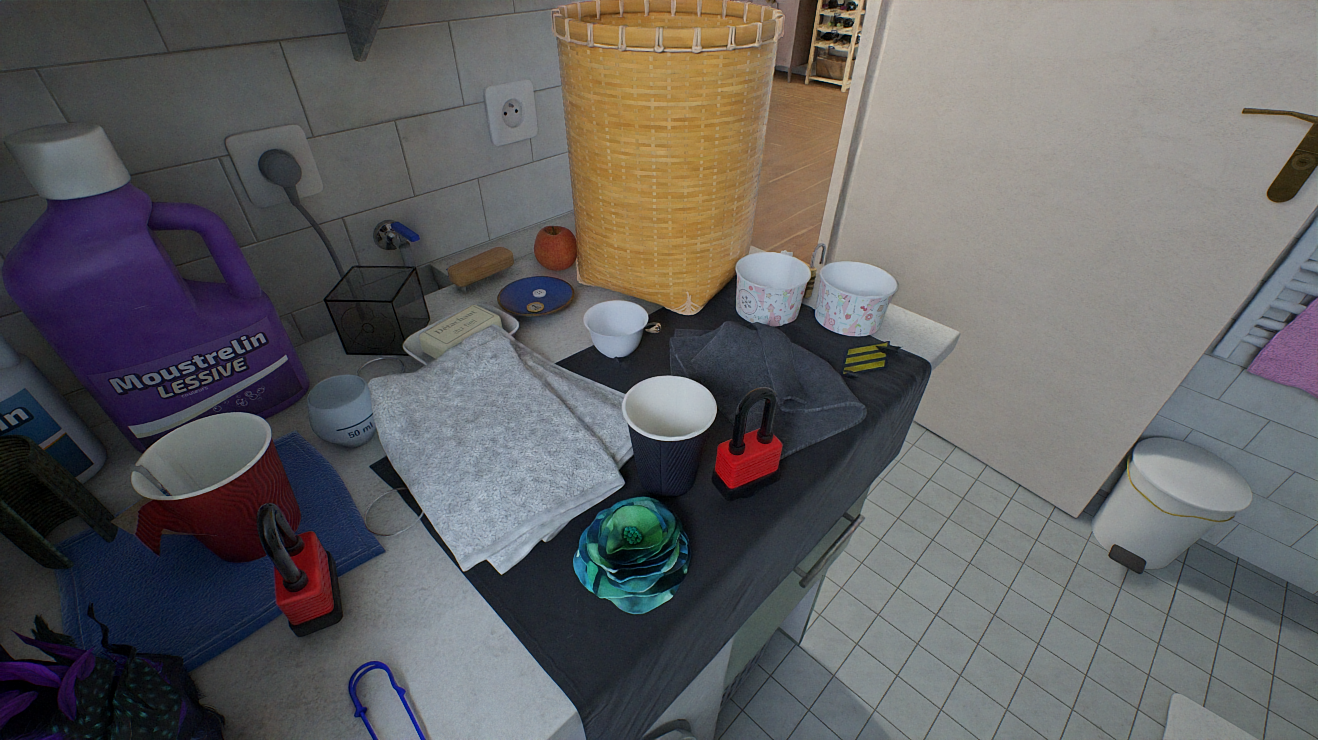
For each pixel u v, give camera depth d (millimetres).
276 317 574
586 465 515
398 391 551
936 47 1404
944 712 1224
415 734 374
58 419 500
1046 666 1300
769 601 814
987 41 1317
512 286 782
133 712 271
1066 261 1371
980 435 1734
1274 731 1202
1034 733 1194
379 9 579
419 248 837
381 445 572
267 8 596
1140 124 1169
